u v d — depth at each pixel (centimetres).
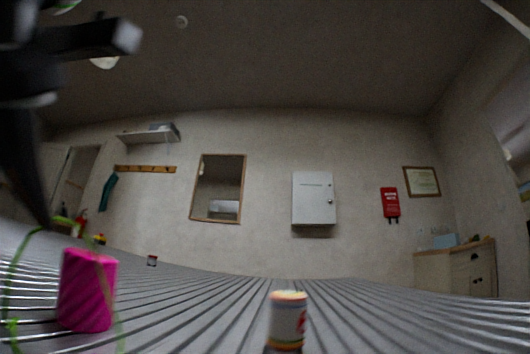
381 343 15.6
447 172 158.9
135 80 181.0
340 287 60.2
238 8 117.2
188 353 14.2
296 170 182.3
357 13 109.4
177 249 157.6
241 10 118.8
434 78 142.7
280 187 176.2
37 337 6.1
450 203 147.6
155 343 15.5
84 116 235.1
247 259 150.3
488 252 83.3
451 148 152.2
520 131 155.9
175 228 166.6
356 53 142.5
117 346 11.3
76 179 286.9
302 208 150.8
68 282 12.2
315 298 45.4
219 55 158.2
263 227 161.4
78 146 234.1
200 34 137.7
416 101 177.1
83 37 9.8
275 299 20.4
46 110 210.6
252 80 184.8
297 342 17.4
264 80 184.0
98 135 236.9
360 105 200.5
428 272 108.2
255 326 25.2
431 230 140.1
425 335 14.1
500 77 76.4
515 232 65.9
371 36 124.3
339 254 144.6
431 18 92.4
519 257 56.8
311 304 39.3
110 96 200.8
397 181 166.5
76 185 285.3
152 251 157.6
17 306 7.5
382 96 182.2
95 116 236.9
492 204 94.8
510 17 25.0
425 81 149.6
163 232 165.5
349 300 41.8
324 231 154.8
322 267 141.6
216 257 152.7
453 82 137.1
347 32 126.1
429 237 137.6
